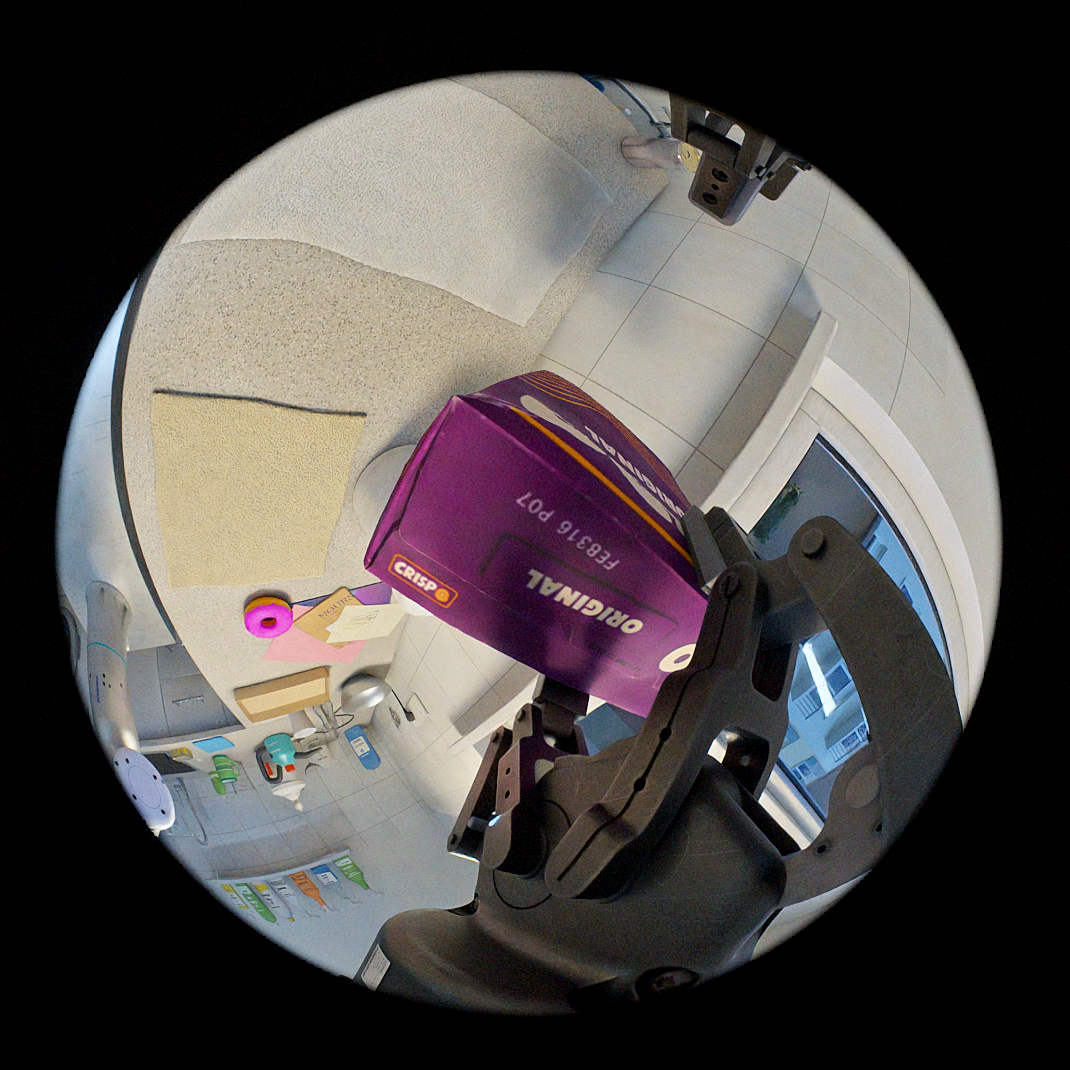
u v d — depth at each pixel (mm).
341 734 1104
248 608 345
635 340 353
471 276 264
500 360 405
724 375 289
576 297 381
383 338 269
